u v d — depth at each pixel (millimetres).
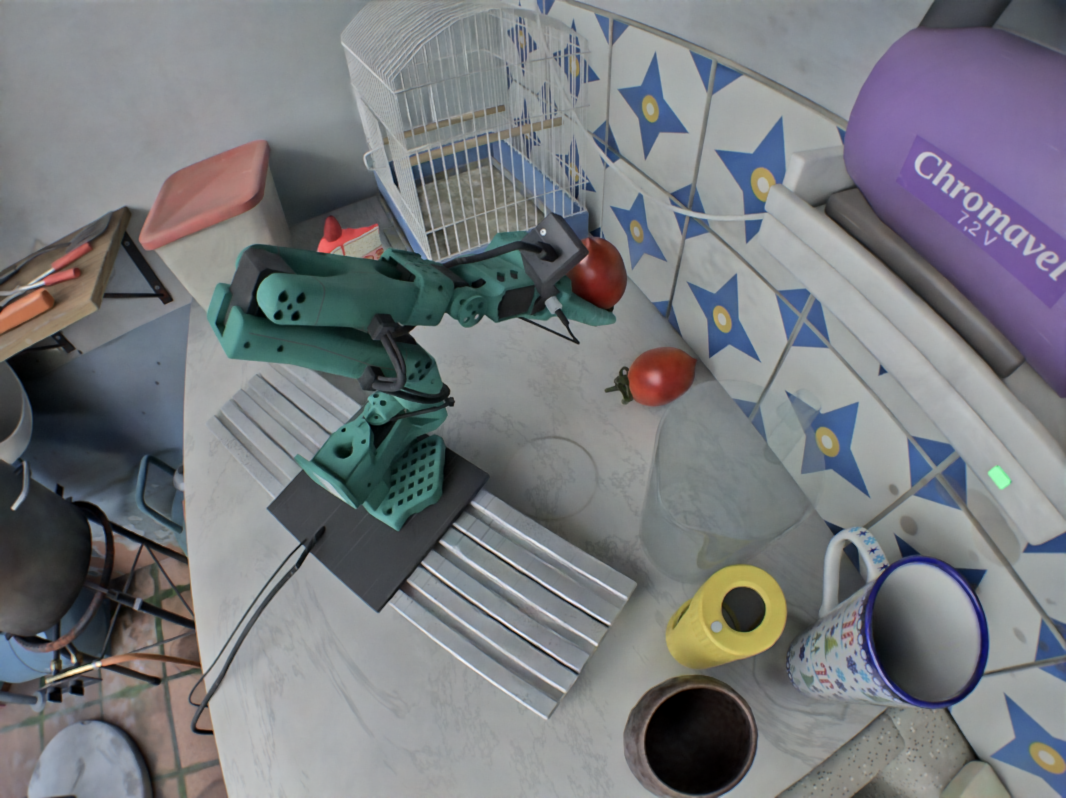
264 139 623
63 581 611
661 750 302
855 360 322
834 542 303
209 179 539
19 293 462
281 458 435
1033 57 98
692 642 299
